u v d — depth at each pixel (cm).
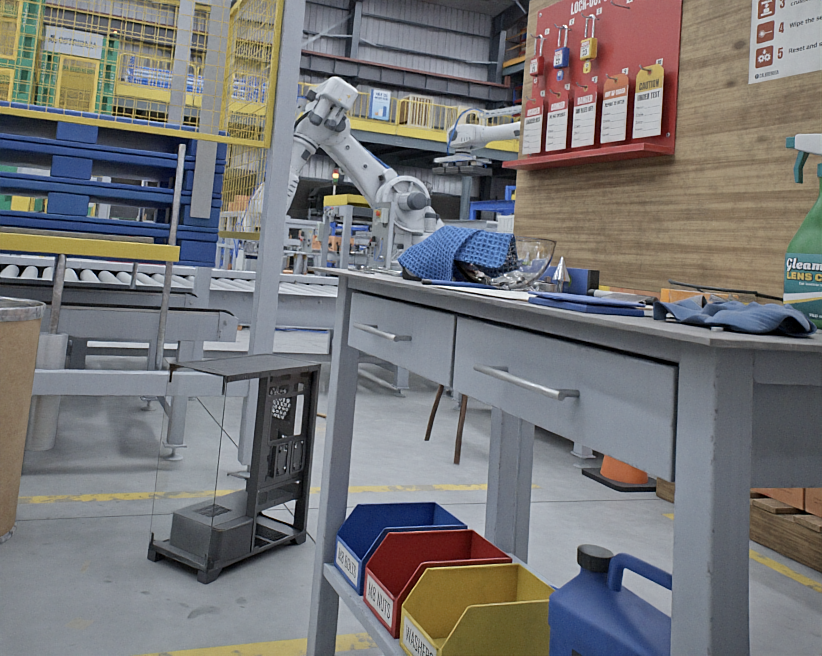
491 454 191.2
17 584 199.7
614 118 168.0
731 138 142.1
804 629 218.2
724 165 142.8
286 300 473.7
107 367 514.6
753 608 226.8
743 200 138.1
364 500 287.1
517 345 110.5
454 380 125.9
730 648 76.8
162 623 185.6
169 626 184.5
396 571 157.1
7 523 226.5
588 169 178.4
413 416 440.8
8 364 222.5
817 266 107.1
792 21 133.1
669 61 158.1
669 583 109.5
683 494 80.5
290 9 317.3
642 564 113.7
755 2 140.7
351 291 177.1
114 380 286.6
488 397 116.1
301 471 245.4
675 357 84.0
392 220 802.9
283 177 312.1
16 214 299.4
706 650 76.3
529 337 108.1
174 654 172.6
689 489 79.9
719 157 144.1
